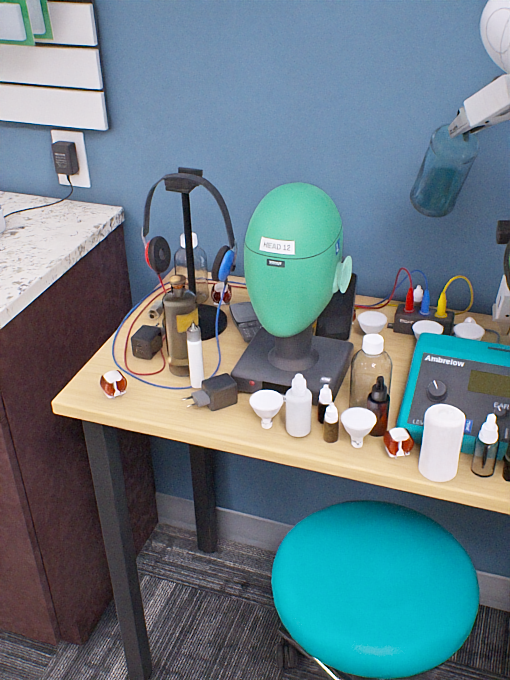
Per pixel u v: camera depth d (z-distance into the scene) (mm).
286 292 1128
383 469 1124
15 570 1573
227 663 1747
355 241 1483
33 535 1508
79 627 1758
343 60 1314
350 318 1382
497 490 1084
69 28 1422
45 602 1599
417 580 1282
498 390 1166
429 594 1260
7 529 1506
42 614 1628
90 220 1561
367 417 1144
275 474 1878
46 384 1460
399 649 1190
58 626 1671
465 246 1415
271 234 1100
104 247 1580
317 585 1280
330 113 1370
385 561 1316
